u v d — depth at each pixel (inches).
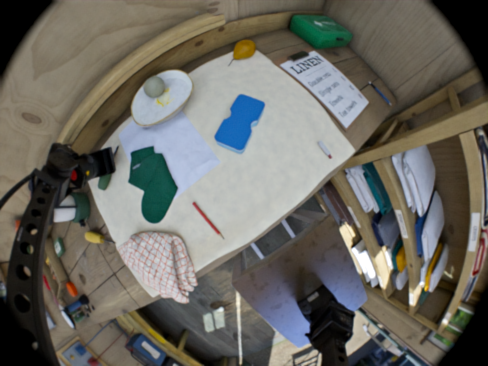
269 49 14.96
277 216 13.40
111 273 12.80
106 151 10.81
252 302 13.05
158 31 8.19
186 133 13.95
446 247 9.03
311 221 17.20
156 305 45.22
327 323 7.12
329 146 13.90
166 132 13.97
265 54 14.88
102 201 13.45
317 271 13.28
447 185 10.00
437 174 12.24
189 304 45.60
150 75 12.68
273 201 13.50
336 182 28.93
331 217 13.70
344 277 13.16
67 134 7.15
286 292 13.12
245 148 13.72
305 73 14.45
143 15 5.39
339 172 28.85
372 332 41.90
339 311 8.42
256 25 13.30
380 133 23.49
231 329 44.64
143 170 13.41
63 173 4.95
